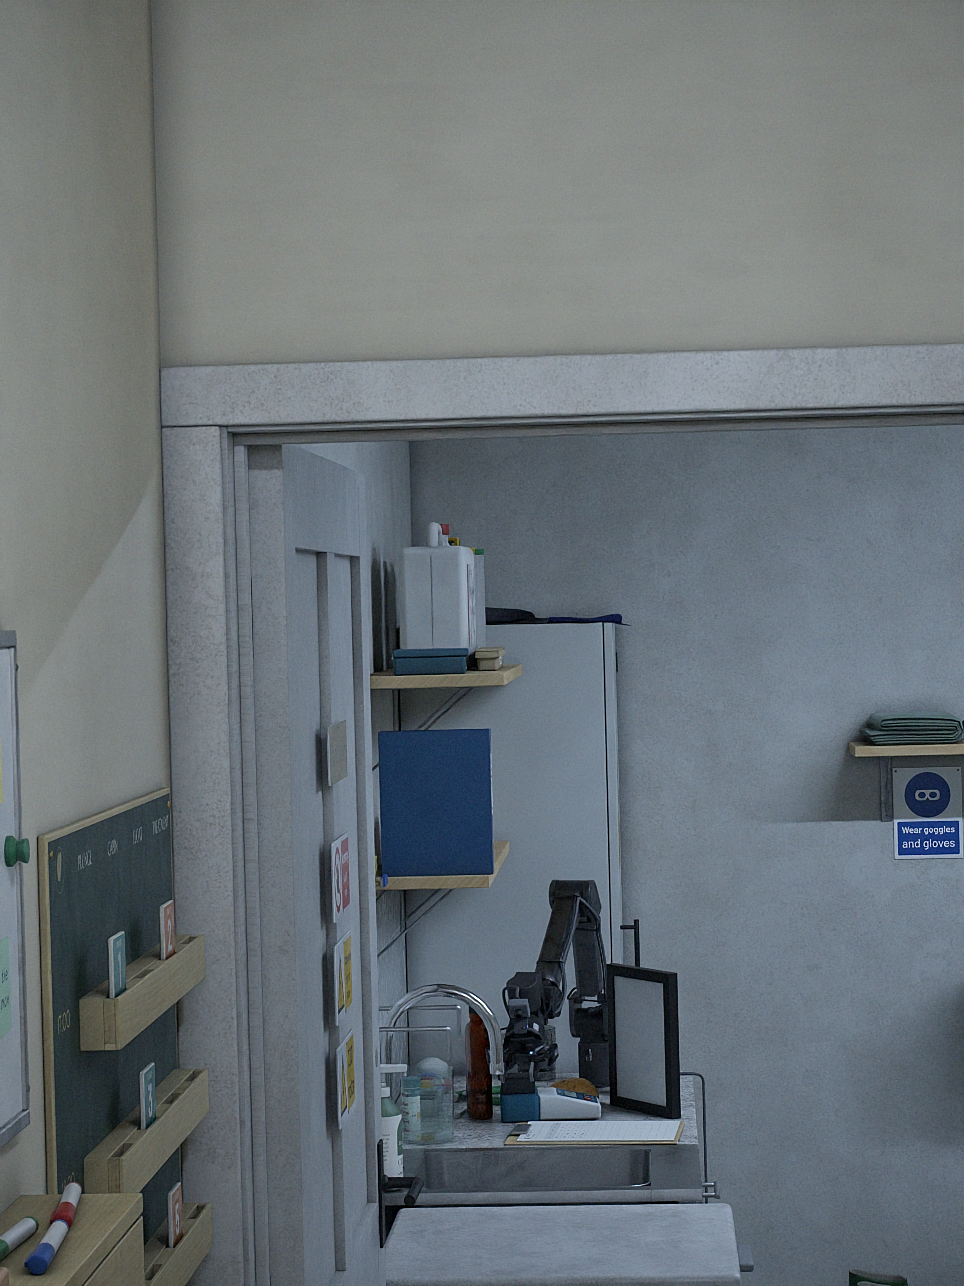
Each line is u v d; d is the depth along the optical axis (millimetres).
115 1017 2761
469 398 3343
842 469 6838
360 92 3358
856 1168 6861
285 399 3354
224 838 3365
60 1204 2416
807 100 3333
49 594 2716
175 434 3361
